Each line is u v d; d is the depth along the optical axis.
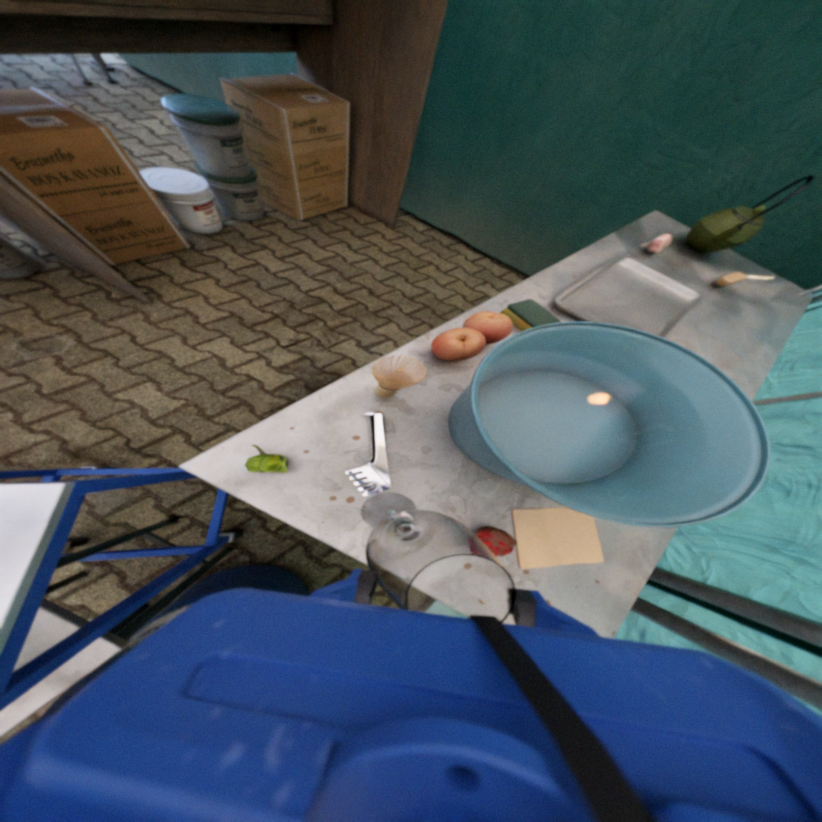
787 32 0.750
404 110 1.165
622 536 0.404
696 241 0.746
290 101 1.111
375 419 0.370
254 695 0.073
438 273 1.645
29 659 0.420
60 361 1.046
